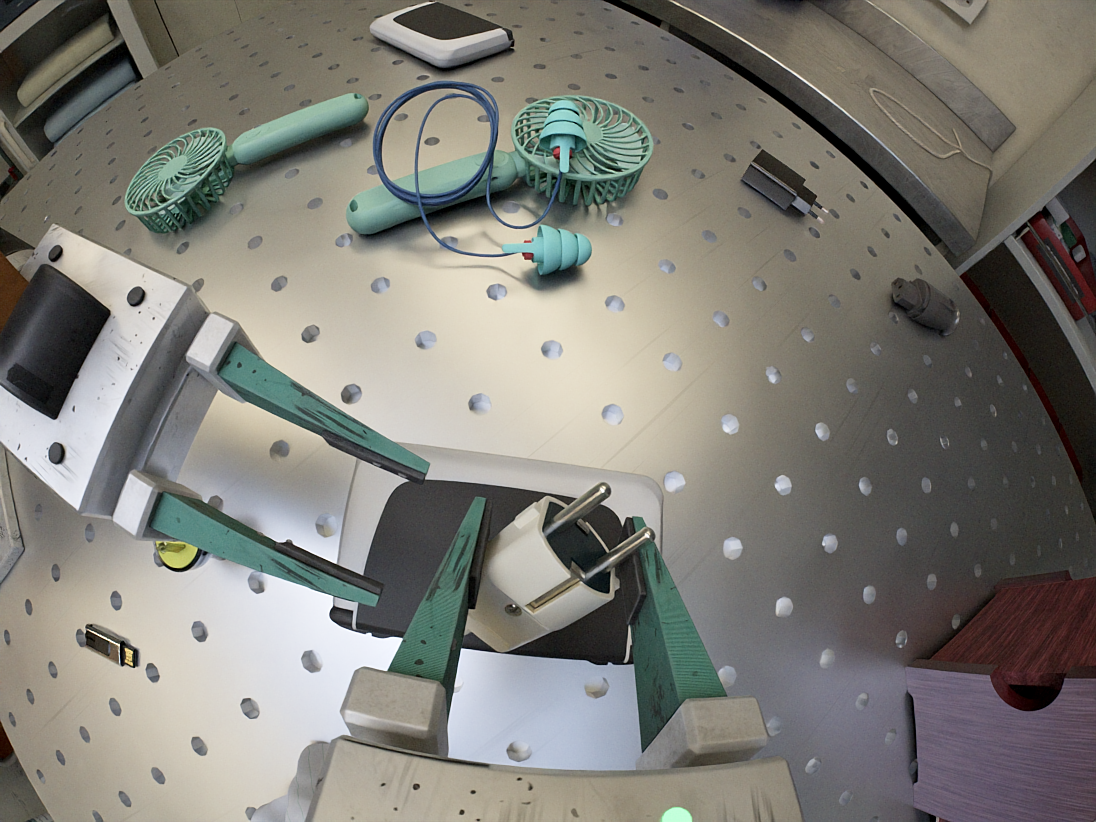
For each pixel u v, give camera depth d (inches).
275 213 10.55
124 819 4.50
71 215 10.00
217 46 14.30
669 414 9.77
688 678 3.07
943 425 10.82
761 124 14.62
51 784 3.99
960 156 17.78
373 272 10.16
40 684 5.17
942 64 19.51
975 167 17.91
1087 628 4.18
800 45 18.33
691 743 2.42
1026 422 11.70
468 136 12.18
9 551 5.78
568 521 4.66
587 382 9.80
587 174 10.46
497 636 4.97
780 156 13.95
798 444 9.91
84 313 3.00
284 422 8.72
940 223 15.23
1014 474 10.72
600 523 7.86
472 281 10.35
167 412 3.91
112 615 6.55
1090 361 13.91
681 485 9.47
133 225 10.04
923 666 7.64
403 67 13.49
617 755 7.23
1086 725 2.62
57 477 2.76
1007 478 10.60
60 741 4.75
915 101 19.57
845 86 17.08
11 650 5.15
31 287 2.50
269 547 3.96
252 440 8.49
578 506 4.61
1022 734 4.13
